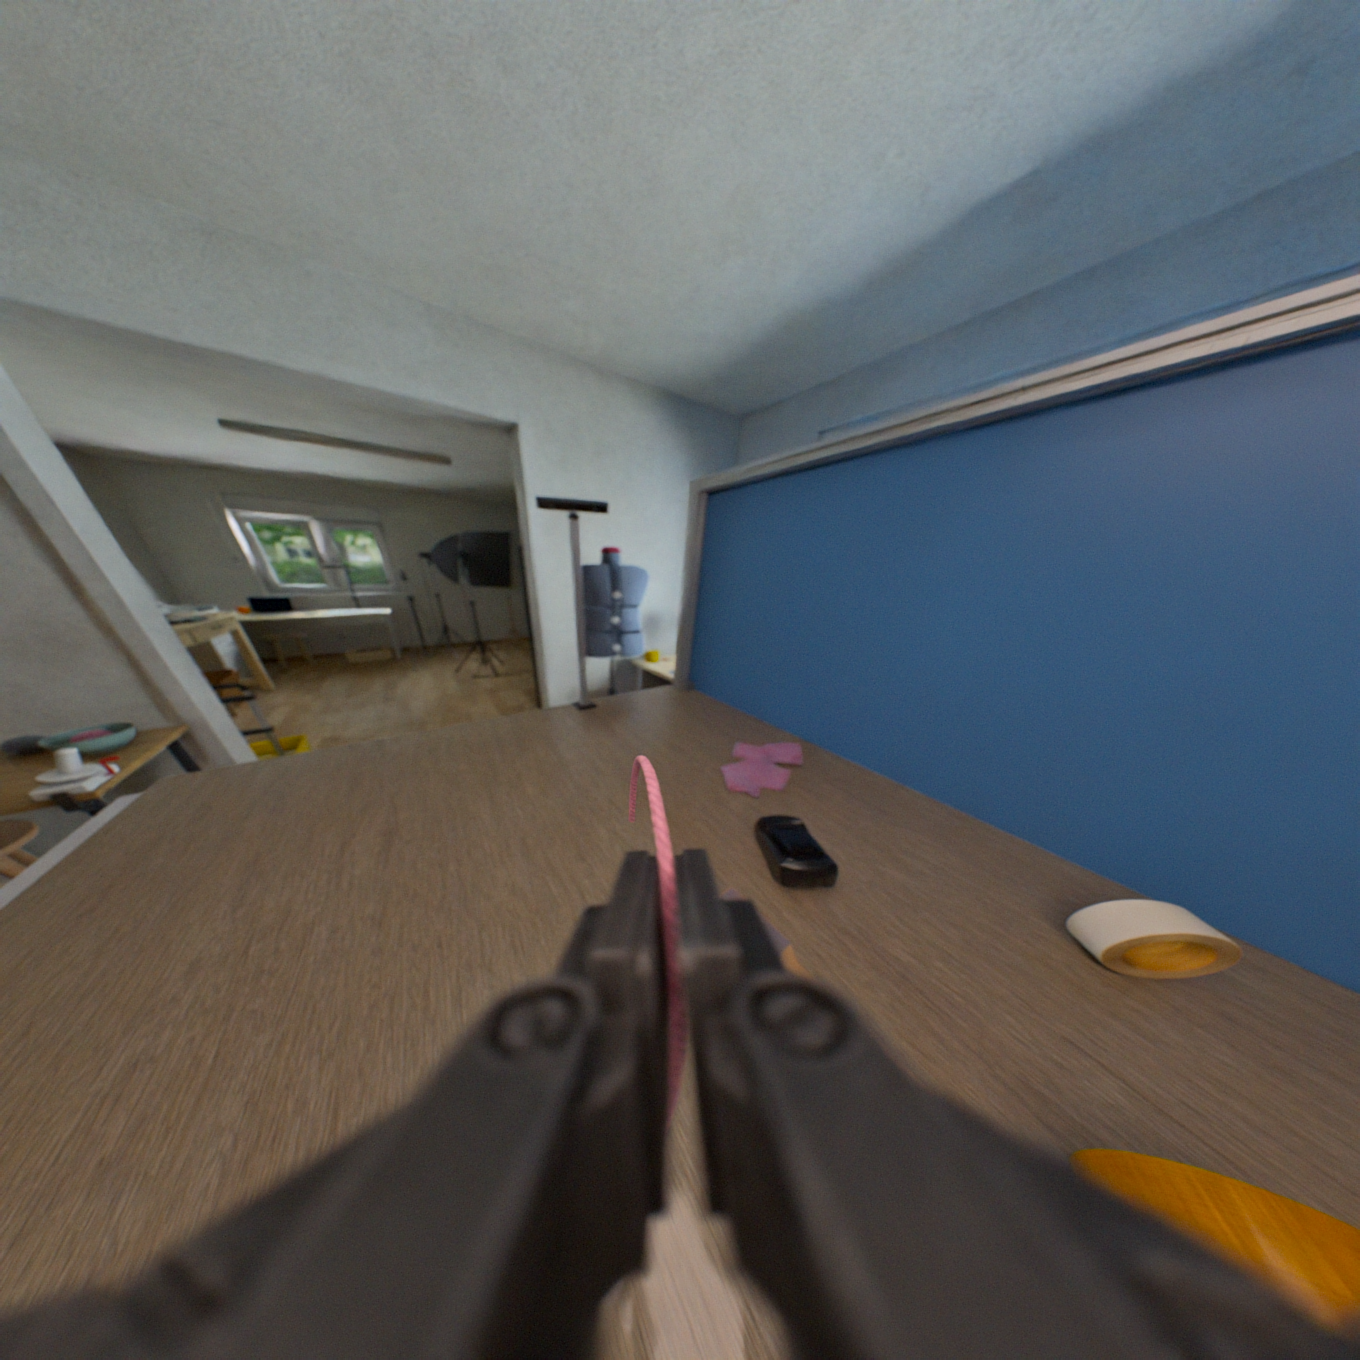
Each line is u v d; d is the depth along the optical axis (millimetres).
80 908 421
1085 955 396
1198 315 796
